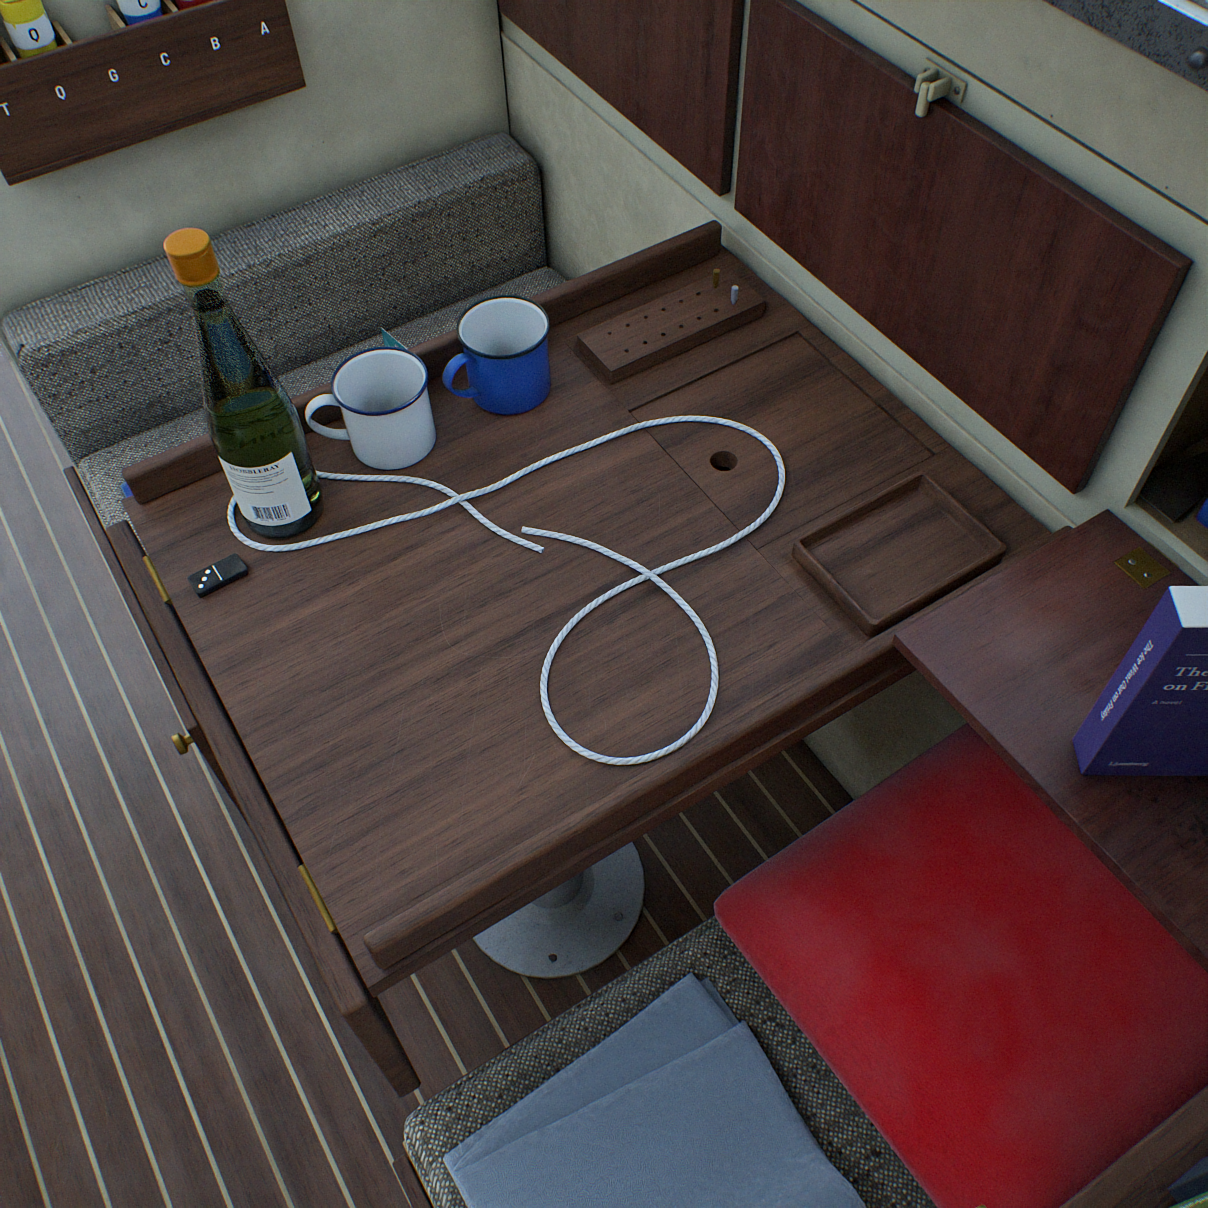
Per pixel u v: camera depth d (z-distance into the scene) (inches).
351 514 41.19
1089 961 37.42
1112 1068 35.67
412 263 61.50
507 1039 57.73
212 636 38.17
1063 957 37.51
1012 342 36.99
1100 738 30.42
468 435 43.37
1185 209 30.21
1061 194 32.61
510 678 36.88
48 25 46.44
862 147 38.93
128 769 67.41
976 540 39.45
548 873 32.93
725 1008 40.86
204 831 64.93
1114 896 38.77
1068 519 39.27
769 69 41.31
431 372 44.84
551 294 45.68
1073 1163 34.50
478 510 41.14
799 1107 39.03
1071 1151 34.56
